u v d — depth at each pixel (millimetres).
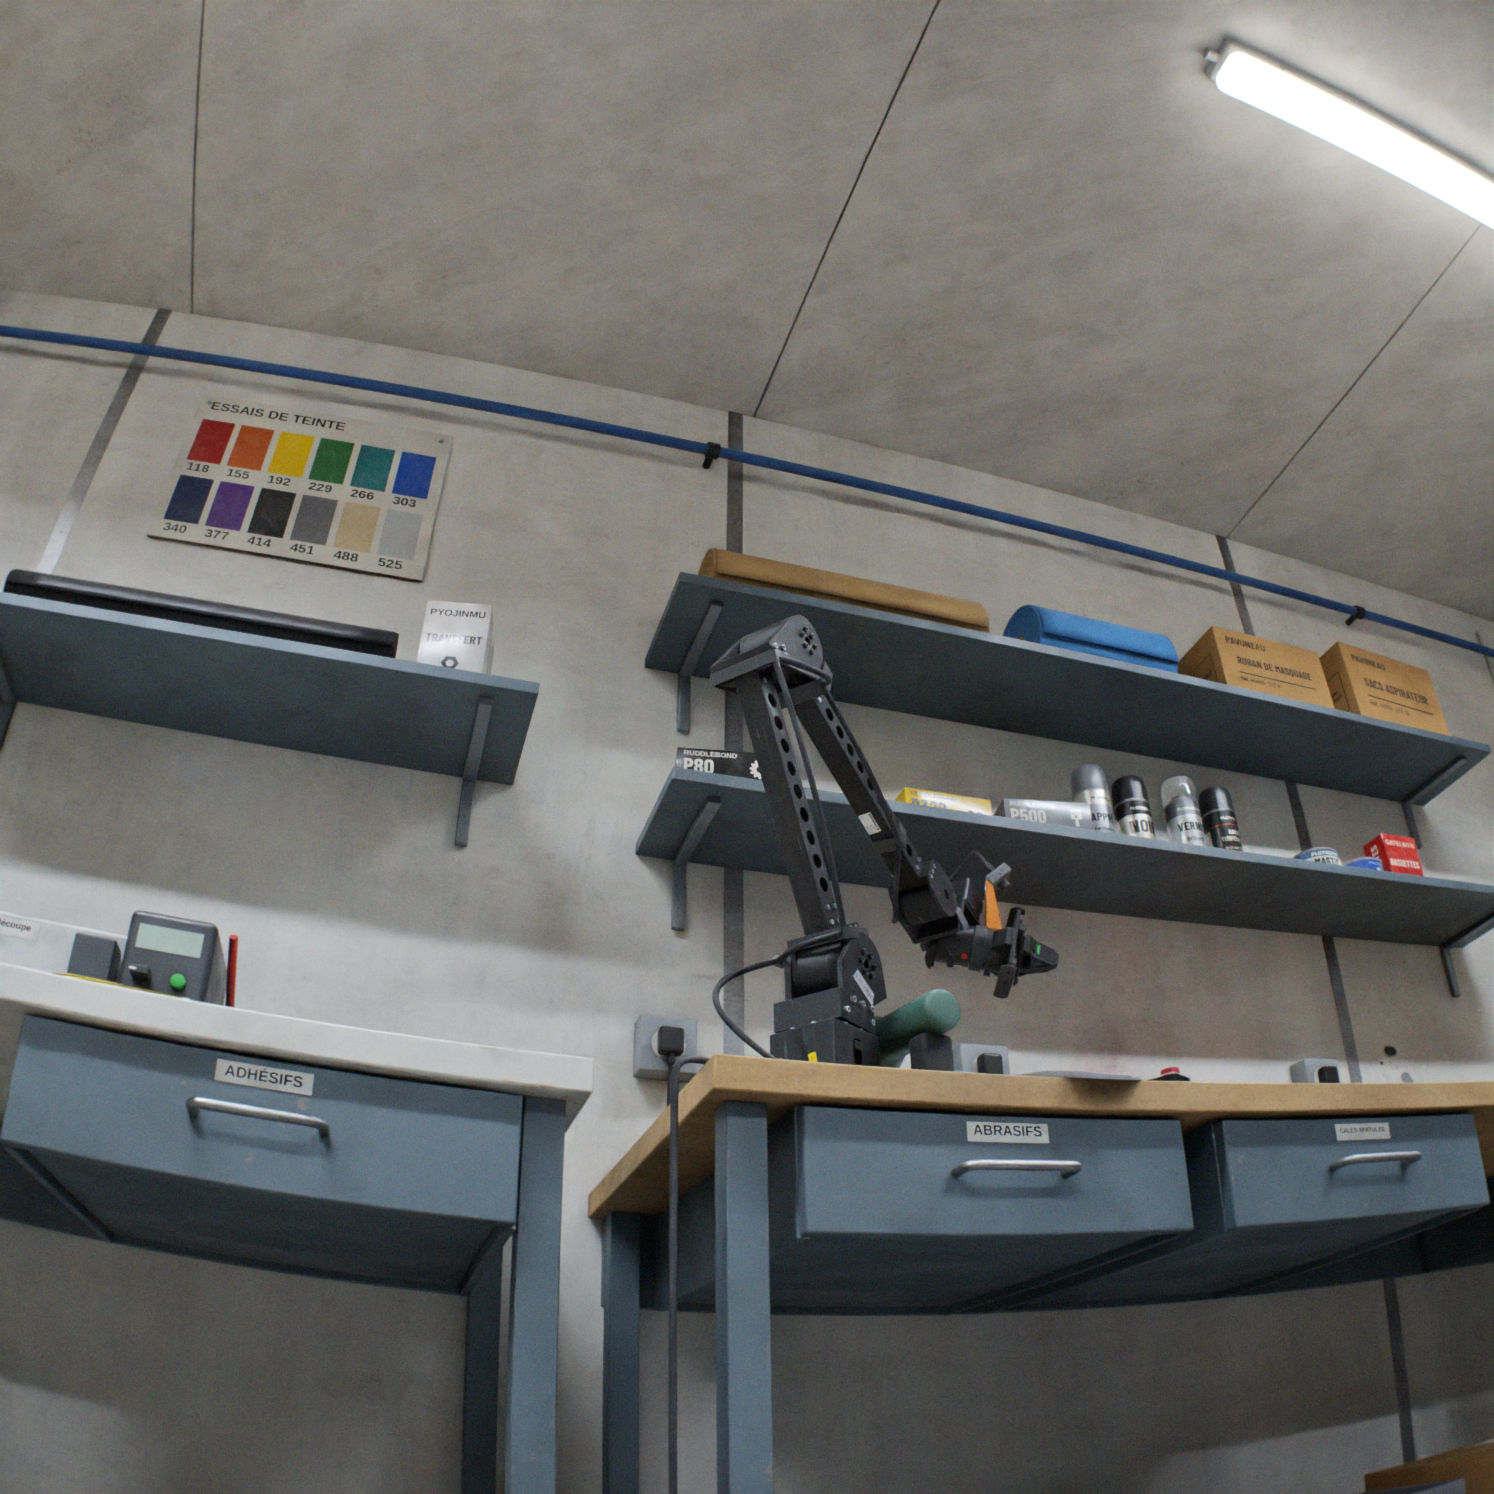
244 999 1608
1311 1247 1439
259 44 1787
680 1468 1443
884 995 1367
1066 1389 1656
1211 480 2744
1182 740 2362
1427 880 2144
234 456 2093
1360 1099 1307
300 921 1698
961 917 1646
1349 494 2771
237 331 2271
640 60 1886
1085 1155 1179
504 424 2351
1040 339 2412
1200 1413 1686
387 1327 1431
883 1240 1138
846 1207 1078
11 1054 1092
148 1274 1357
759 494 2460
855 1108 1154
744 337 2406
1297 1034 2155
